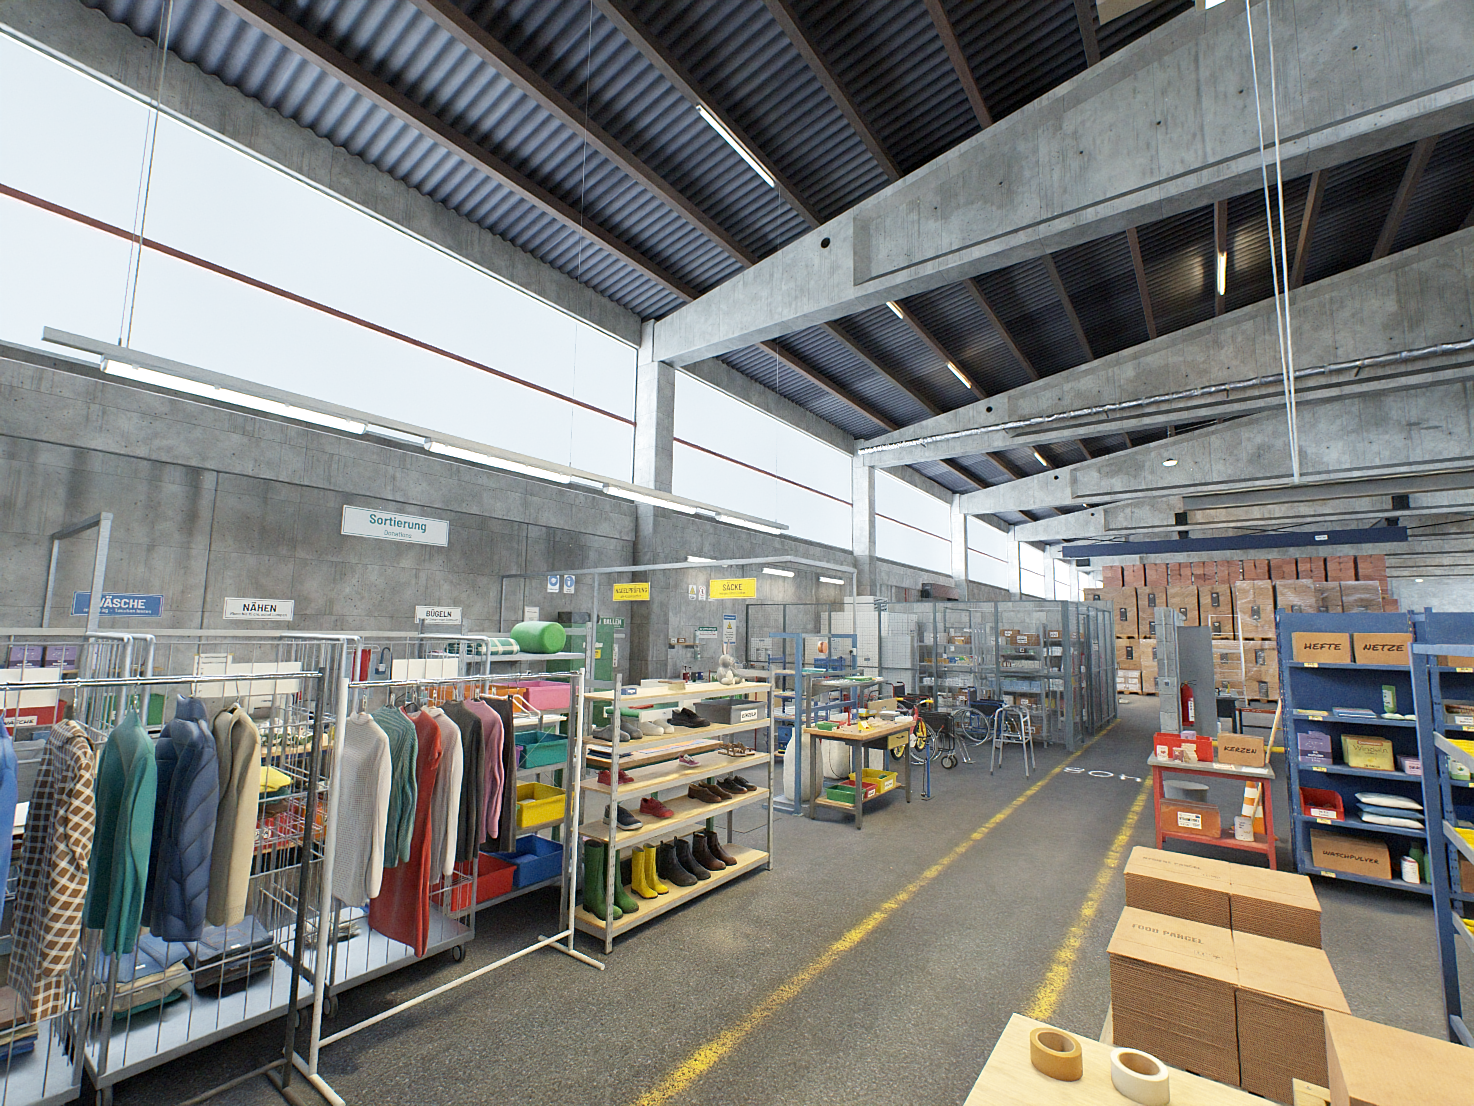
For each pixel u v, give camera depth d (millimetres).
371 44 6664
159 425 6237
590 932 3594
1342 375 12635
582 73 7190
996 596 30010
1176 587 20908
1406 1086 1028
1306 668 5081
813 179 9085
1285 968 2482
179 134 6601
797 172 8974
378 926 2837
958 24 7186
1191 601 20641
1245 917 2832
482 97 7355
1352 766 4613
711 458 13444
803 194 9356
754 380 14693
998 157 8304
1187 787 5975
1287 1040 2270
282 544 7042
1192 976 2442
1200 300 13603
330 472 7435
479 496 8943
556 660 9477
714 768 4324
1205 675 9150
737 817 6094
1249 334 13579
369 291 8041
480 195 8655
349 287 7853
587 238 9348
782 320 9943
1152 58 7316
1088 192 7614
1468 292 11721
